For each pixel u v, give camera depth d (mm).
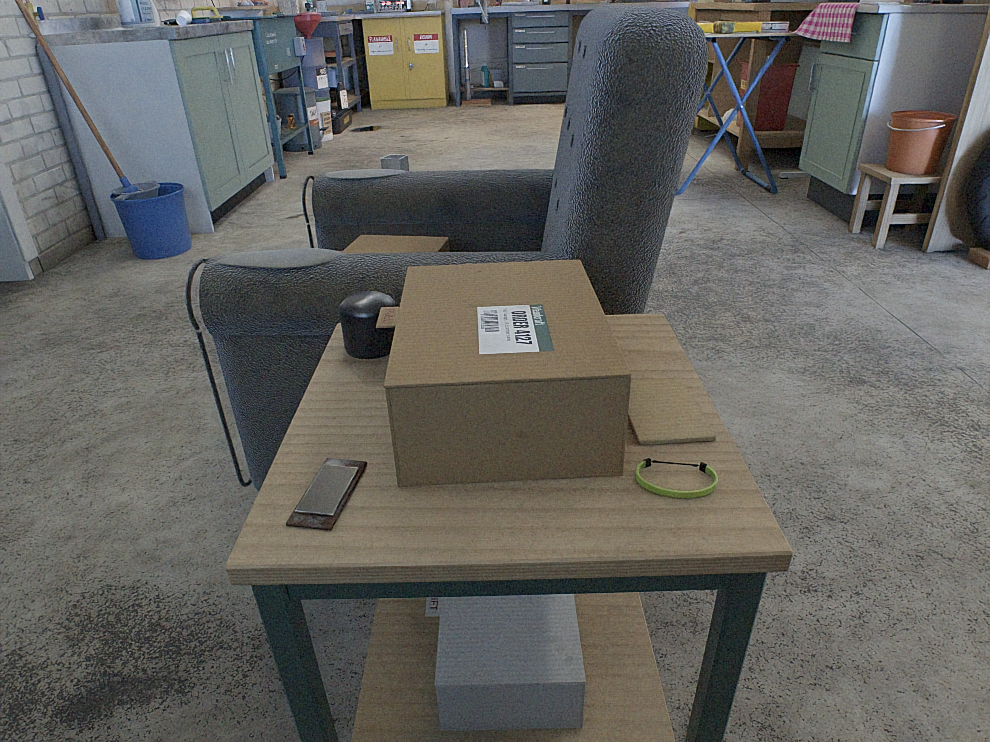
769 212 3164
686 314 2181
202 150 3007
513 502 557
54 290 2563
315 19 5167
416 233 1476
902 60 2588
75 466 1549
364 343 777
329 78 6533
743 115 3199
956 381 1760
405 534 527
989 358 1864
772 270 2503
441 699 746
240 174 3460
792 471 1453
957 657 1028
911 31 2535
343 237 1492
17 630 1131
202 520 1372
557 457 570
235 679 1041
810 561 1221
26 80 2663
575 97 1079
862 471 1444
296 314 967
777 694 989
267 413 1075
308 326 979
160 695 1018
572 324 613
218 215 3335
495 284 705
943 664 1019
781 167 3976
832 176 2966
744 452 1519
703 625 1105
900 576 1180
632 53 799
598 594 952
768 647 1062
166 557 1281
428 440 555
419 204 1434
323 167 4348
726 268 2534
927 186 2760
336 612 1154
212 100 3141
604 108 842
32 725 975
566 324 614
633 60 802
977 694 971
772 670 1025
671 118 833
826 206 3179
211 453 1580
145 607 1173
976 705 956
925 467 1447
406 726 784
